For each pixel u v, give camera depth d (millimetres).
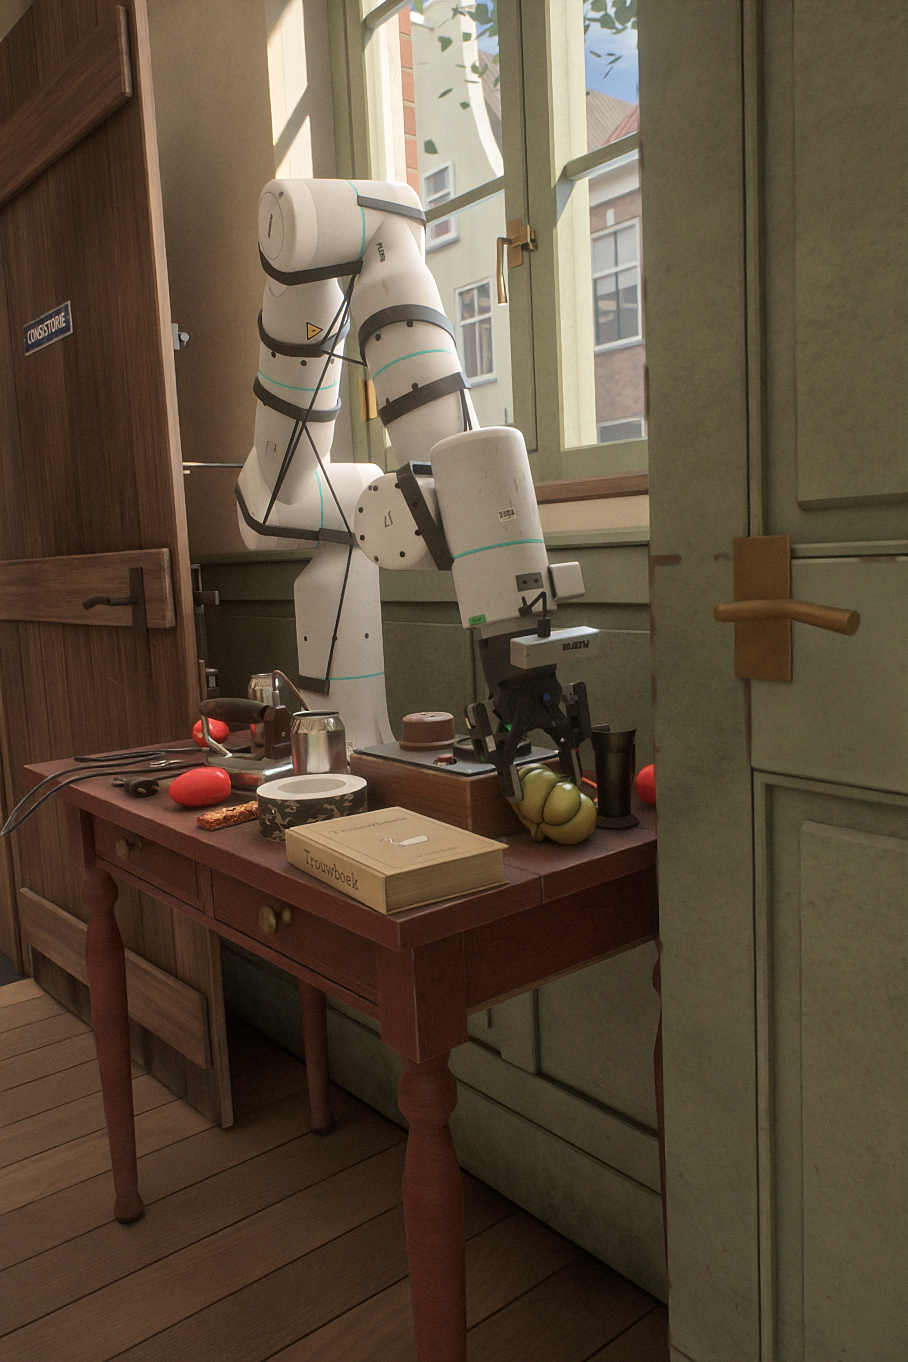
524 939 1037
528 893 946
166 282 1760
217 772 1277
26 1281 1561
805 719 850
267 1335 1429
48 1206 1743
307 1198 1731
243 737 1788
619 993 1463
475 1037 1752
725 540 893
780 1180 943
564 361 1580
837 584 813
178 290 2237
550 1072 1612
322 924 1070
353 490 1448
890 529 790
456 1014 960
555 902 1062
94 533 2056
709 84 855
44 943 2513
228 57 1969
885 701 792
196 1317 1470
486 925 1003
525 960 1040
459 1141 1788
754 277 847
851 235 779
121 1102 1658
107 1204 1740
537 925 1048
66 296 2026
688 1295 1031
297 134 1911
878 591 786
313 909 959
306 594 1462
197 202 2127
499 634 1031
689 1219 1018
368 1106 2029
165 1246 1626
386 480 1068
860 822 838
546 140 1544
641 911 1150
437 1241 970
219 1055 1916
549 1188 1614
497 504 1010
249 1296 1507
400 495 1059
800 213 810
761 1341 967
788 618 789
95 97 1789
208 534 2258
